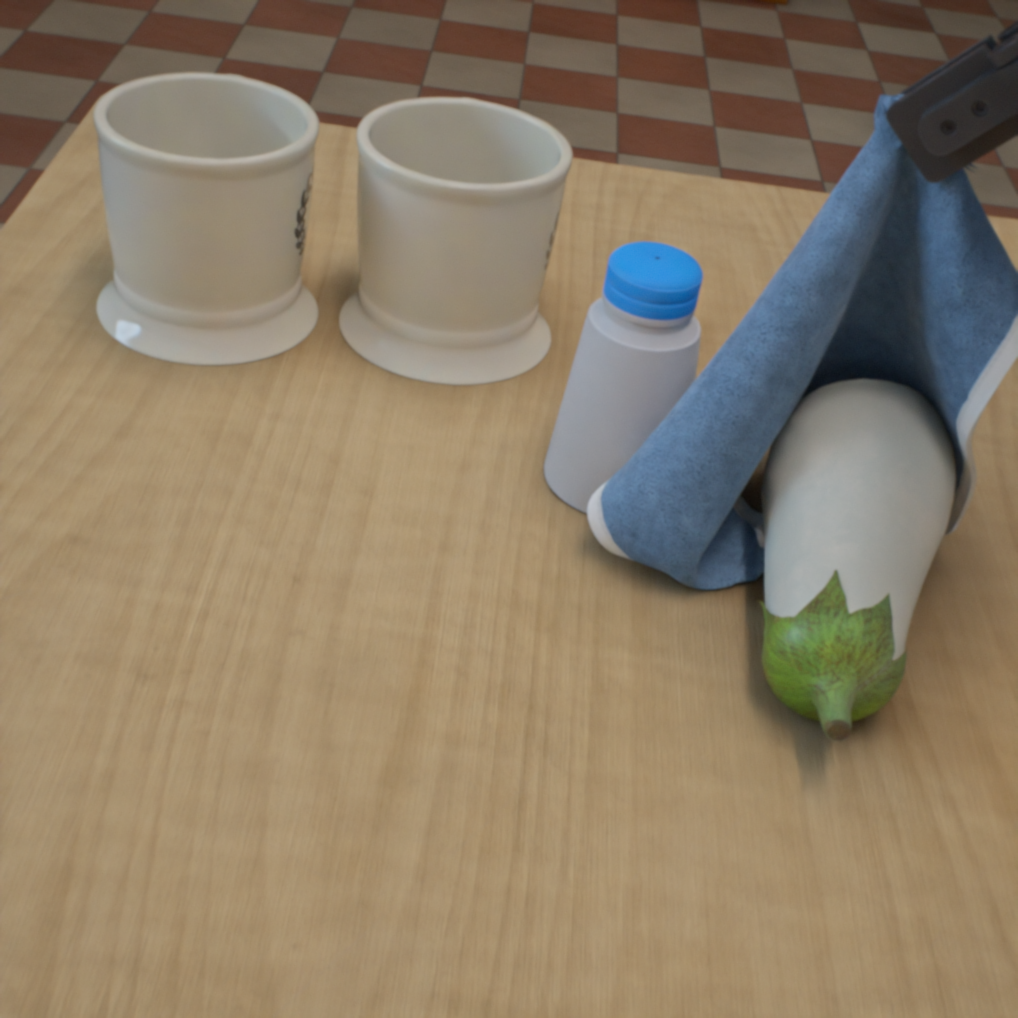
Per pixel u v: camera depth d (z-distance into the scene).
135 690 0.513
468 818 0.486
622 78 3.139
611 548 0.591
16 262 0.735
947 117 0.501
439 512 0.615
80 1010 0.413
